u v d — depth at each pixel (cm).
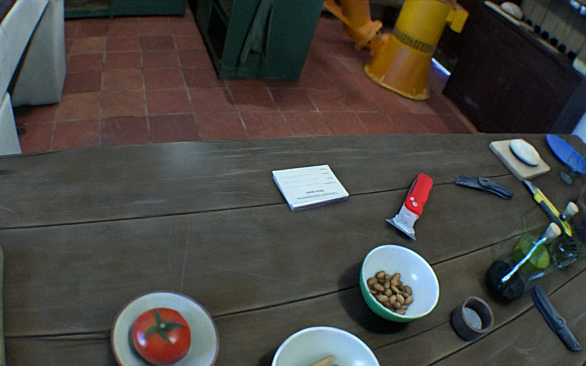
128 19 272.6
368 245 60.6
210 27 255.1
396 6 375.3
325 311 50.0
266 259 54.1
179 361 39.6
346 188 69.2
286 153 72.3
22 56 152.7
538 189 84.7
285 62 241.2
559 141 115.6
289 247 56.6
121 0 262.0
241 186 63.3
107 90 199.2
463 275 60.3
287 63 242.3
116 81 207.3
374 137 83.8
